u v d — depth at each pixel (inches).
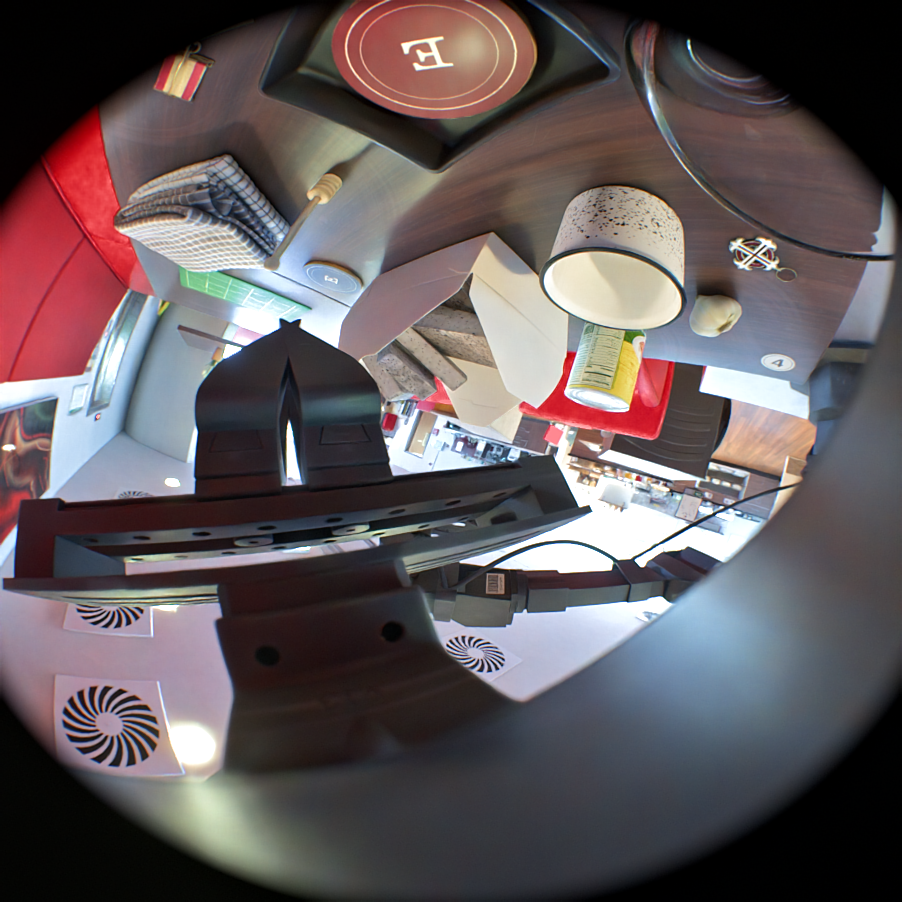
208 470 2.10
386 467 2.83
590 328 12.16
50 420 40.64
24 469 29.34
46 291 18.86
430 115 3.34
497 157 4.97
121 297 54.57
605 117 2.76
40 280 15.47
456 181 6.26
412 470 418.59
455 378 12.52
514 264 9.26
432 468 394.49
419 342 12.01
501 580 10.01
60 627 20.34
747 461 145.56
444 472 3.20
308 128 4.19
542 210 6.67
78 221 15.50
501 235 8.51
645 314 6.84
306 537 3.07
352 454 2.73
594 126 3.12
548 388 10.85
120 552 2.02
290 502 2.32
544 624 97.72
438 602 8.90
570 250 5.07
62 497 51.80
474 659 68.99
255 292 19.39
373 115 3.48
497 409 14.71
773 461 120.60
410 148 4.30
